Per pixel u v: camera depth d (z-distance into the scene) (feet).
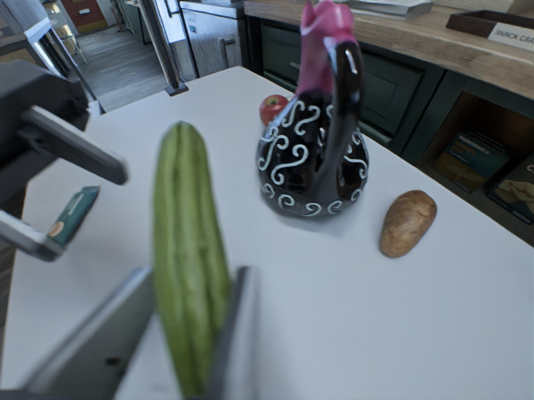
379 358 0.636
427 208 0.770
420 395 0.565
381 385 0.591
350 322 0.713
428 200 0.795
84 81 5.454
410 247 0.758
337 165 0.642
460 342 0.635
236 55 2.471
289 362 0.654
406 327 0.683
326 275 0.827
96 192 1.206
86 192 1.127
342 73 0.451
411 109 1.322
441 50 0.894
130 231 1.017
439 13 1.231
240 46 2.312
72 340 0.181
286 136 0.787
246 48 2.363
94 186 1.197
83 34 19.199
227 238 0.962
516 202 1.609
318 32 0.513
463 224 0.907
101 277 0.874
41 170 0.402
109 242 0.984
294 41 1.823
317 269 0.845
